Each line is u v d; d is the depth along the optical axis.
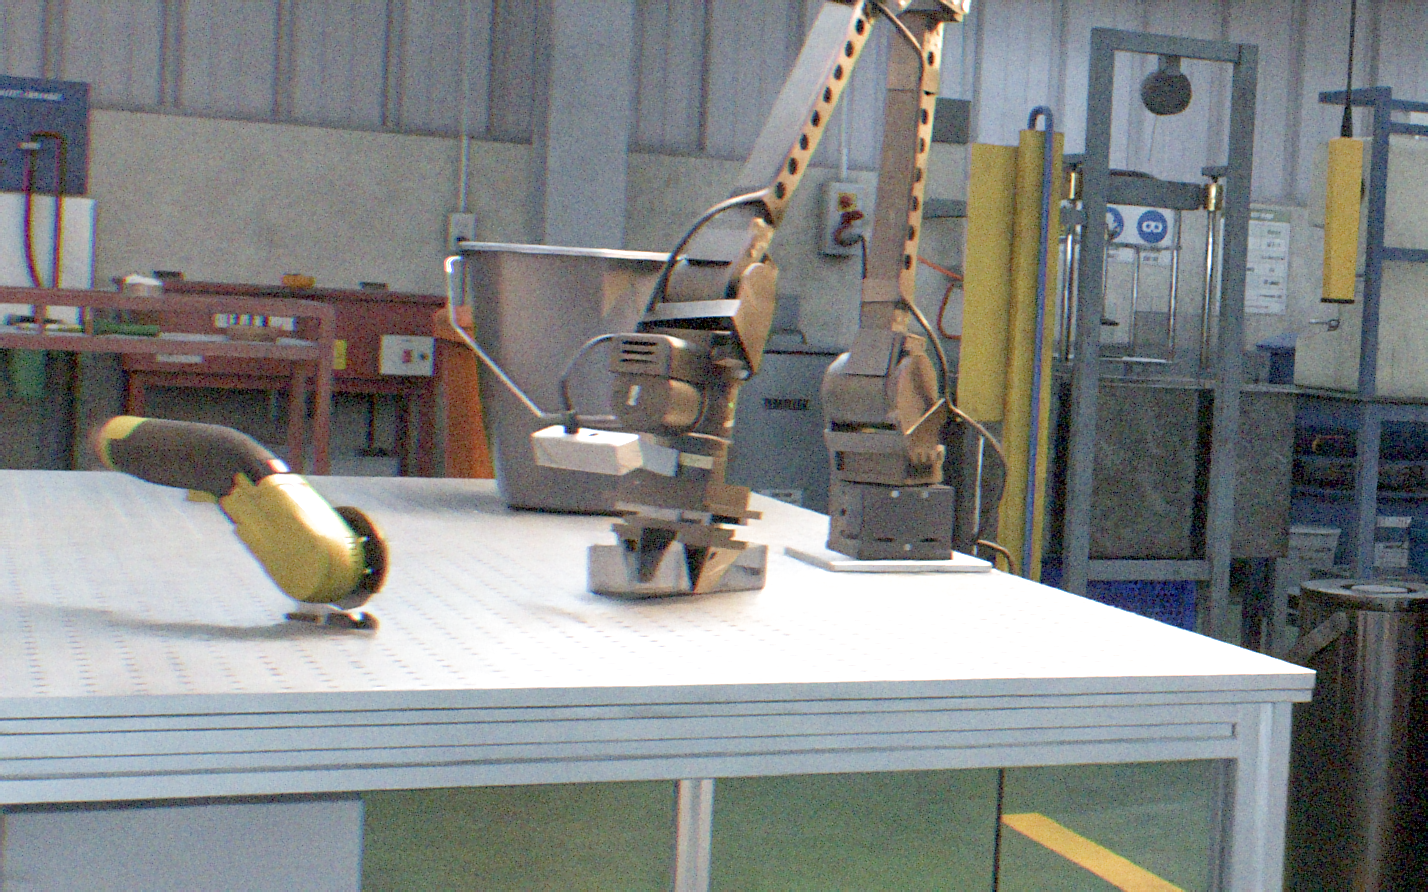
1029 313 6.330
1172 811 5.193
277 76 8.435
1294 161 10.278
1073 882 4.511
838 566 2.289
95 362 8.060
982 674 1.730
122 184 8.065
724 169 8.985
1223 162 10.106
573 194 8.431
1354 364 7.067
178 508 2.505
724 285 2.045
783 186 2.164
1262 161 10.194
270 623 1.770
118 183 8.059
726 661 1.721
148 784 1.477
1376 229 6.827
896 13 2.280
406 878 4.253
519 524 2.545
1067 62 9.760
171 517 2.419
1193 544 6.838
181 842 2.211
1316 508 9.409
